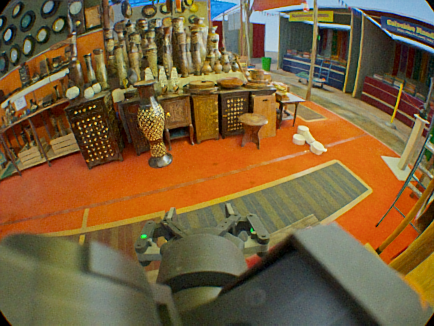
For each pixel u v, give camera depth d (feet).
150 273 0.868
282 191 4.749
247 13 22.319
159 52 6.972
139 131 5.890
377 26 9.886
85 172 5.639
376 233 3.230
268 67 22.052
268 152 6.299
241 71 7.118
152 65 5.807
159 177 5.376
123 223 3.966
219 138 7.184
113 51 5.448
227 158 6.072
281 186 4.906
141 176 5.428
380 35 10.500
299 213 4.105
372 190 4.434
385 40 10.996
